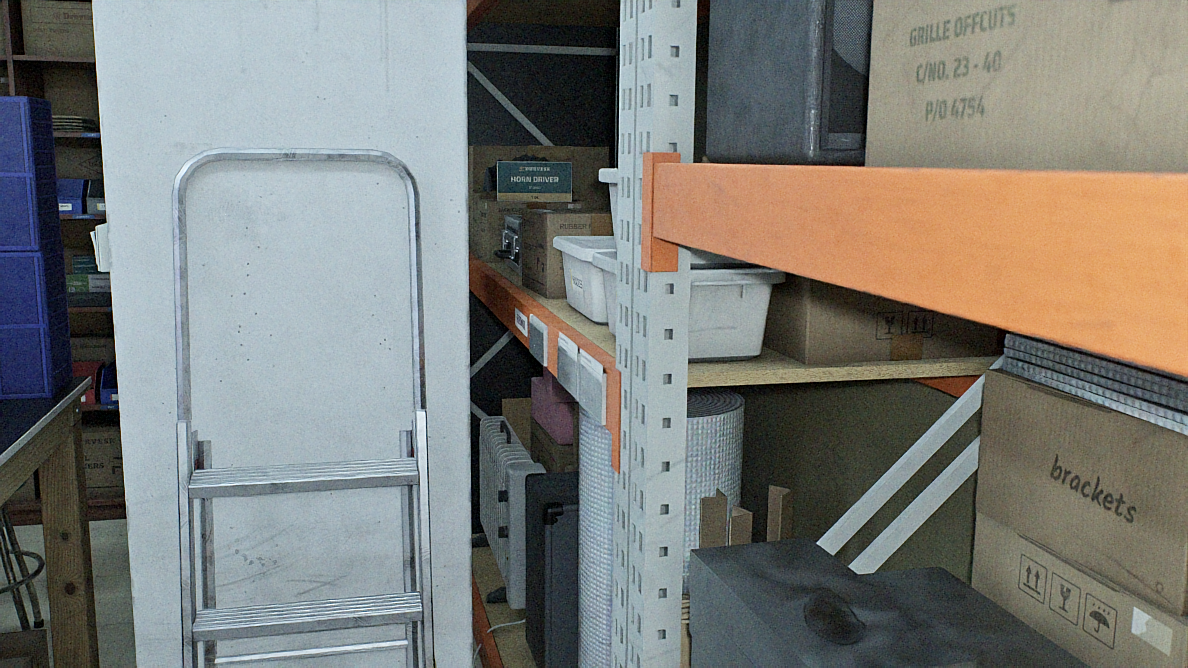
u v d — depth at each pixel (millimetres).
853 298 1368
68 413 2611
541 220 1997
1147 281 428
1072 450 1067
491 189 2816
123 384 1758
